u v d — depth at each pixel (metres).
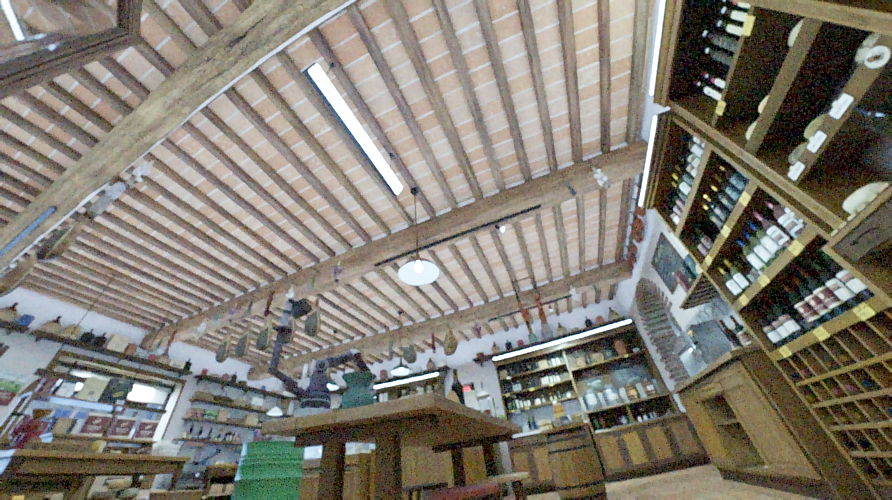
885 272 0.869
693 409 2.601
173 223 3.058
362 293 4.644
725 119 1.464
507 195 3.104
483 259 4.160
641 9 1.921
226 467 4.850
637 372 4.856
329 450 1.034
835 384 1.265
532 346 5.789
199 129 2.307
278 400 7.058
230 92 2.068
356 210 3.281
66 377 2.794
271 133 2.393
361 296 4.589
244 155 2.561
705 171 1.705
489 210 3.083
